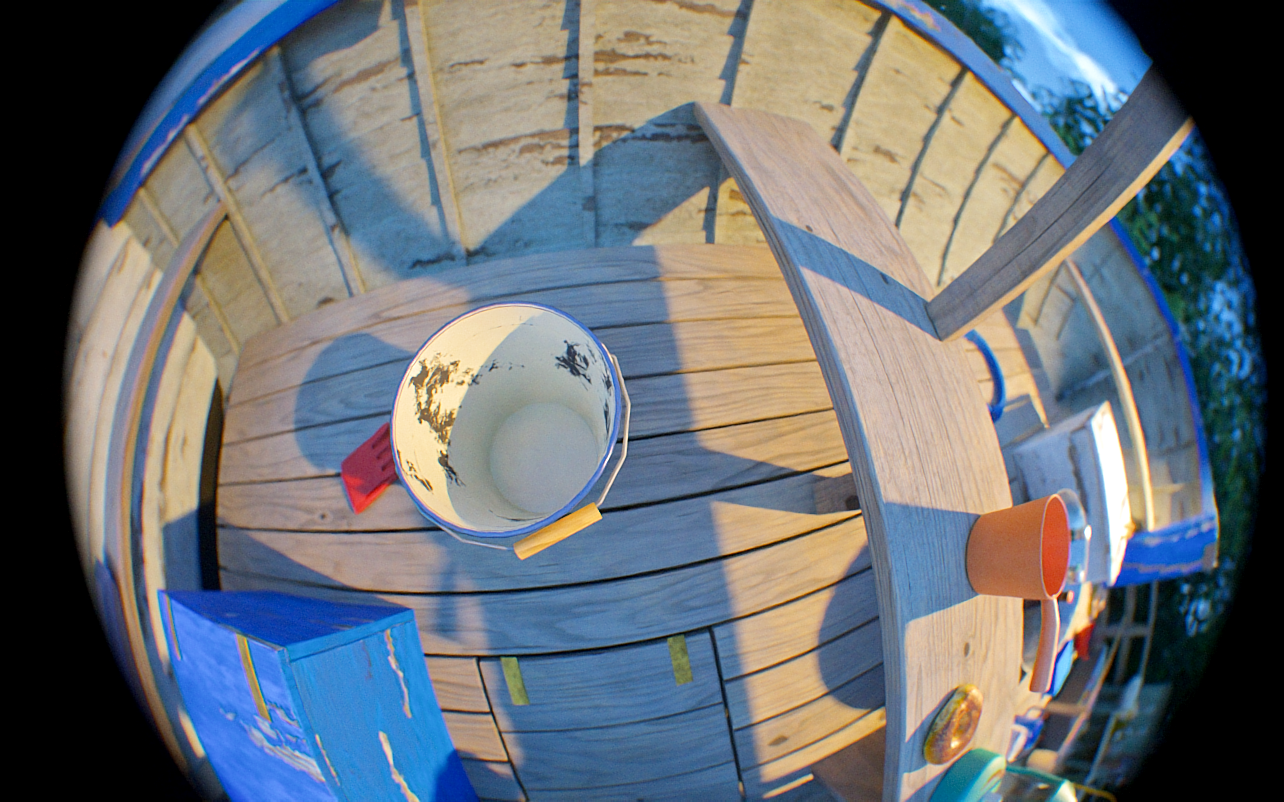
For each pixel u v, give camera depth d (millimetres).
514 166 552
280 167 277
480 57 330
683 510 532
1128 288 561
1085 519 410
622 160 604
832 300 345
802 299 357
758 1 296
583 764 354
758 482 1017
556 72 411
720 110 500
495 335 379
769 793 353
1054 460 540
